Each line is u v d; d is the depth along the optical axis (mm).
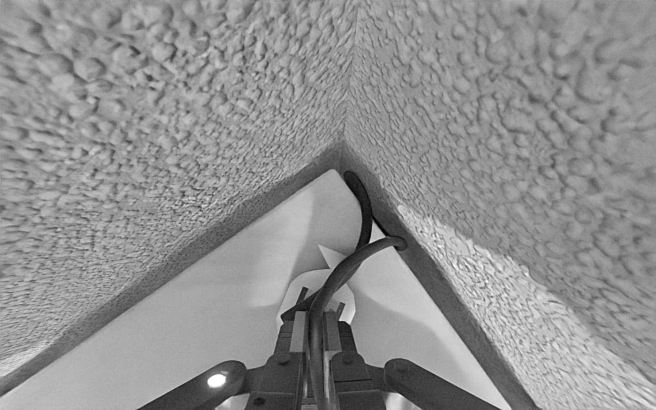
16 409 142
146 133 73
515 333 126
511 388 191
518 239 82
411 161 121
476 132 72
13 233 66
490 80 57
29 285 92
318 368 114
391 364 81
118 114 61
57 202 69
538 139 54
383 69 93
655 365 57
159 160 87
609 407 84
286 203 167
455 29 56
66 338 180
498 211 84
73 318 155
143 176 88
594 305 64
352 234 162
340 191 168
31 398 143
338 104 138
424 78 77
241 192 161
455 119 77
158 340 151
